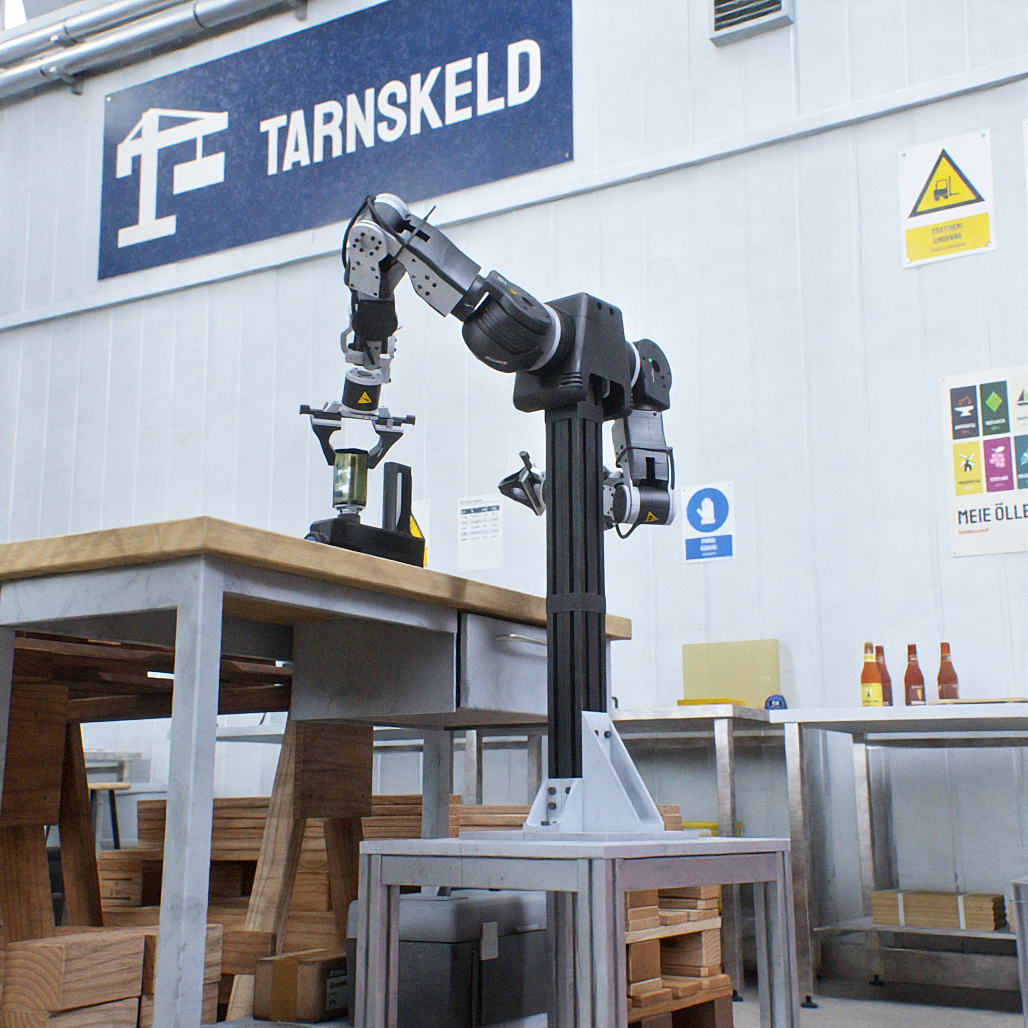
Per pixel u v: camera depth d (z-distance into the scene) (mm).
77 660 2277
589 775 1938
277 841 2625
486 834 1933
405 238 1919
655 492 2123
